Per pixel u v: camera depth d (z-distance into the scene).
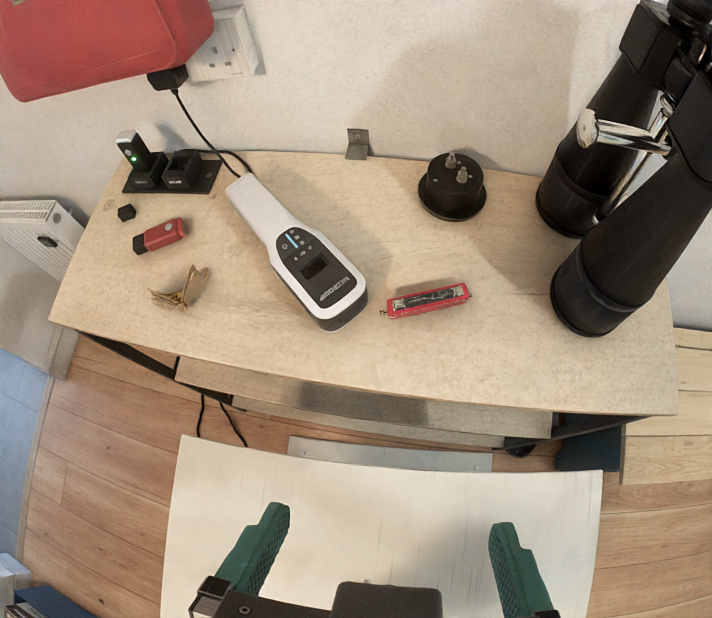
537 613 0.107
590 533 0.366
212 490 0.432
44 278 1.247
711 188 0.194
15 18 0.229
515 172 0.539
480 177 0.455
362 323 0.440
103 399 1.328
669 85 0.210
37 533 1.091
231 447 0.454
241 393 0.801
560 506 0.387
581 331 0.396
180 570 0.388
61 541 1.083
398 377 0.412
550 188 0.433
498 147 0.503
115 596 0.996
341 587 0.096
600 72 0.348
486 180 0.508
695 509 0.938
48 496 1.163
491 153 0.516
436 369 0.411
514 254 0.459
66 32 0.252
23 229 0.783
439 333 0.427
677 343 0.786
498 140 0.491
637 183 0.483
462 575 0.367
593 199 0.385
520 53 0.361
